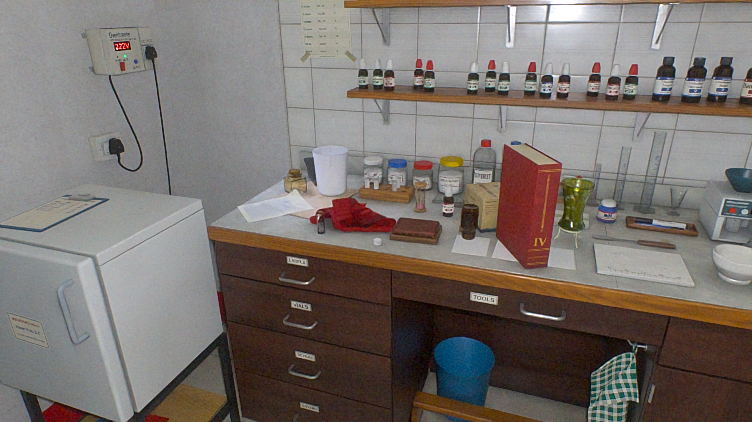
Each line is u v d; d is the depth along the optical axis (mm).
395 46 1625
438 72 1608
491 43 1519
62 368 1265
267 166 1982
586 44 1431
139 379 1298
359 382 1456
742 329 1020
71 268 1093
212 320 1574
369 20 1622
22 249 1153
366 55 1670
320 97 1788
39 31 1478
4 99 1406
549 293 1118
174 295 1389
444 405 1725
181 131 2067
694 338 1061
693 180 1468
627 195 1535
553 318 1118
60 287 1080
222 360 1682
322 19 1675
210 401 1743
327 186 1589
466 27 1527
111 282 1172
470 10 1505
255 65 1830
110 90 1741
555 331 1793
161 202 1429
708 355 1065
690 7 1315
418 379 1800
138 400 1304
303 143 1885
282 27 1737
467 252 1239
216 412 1701
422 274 1216
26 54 1449
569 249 1247
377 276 1290
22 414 1573
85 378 1244
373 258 1249
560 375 1855
